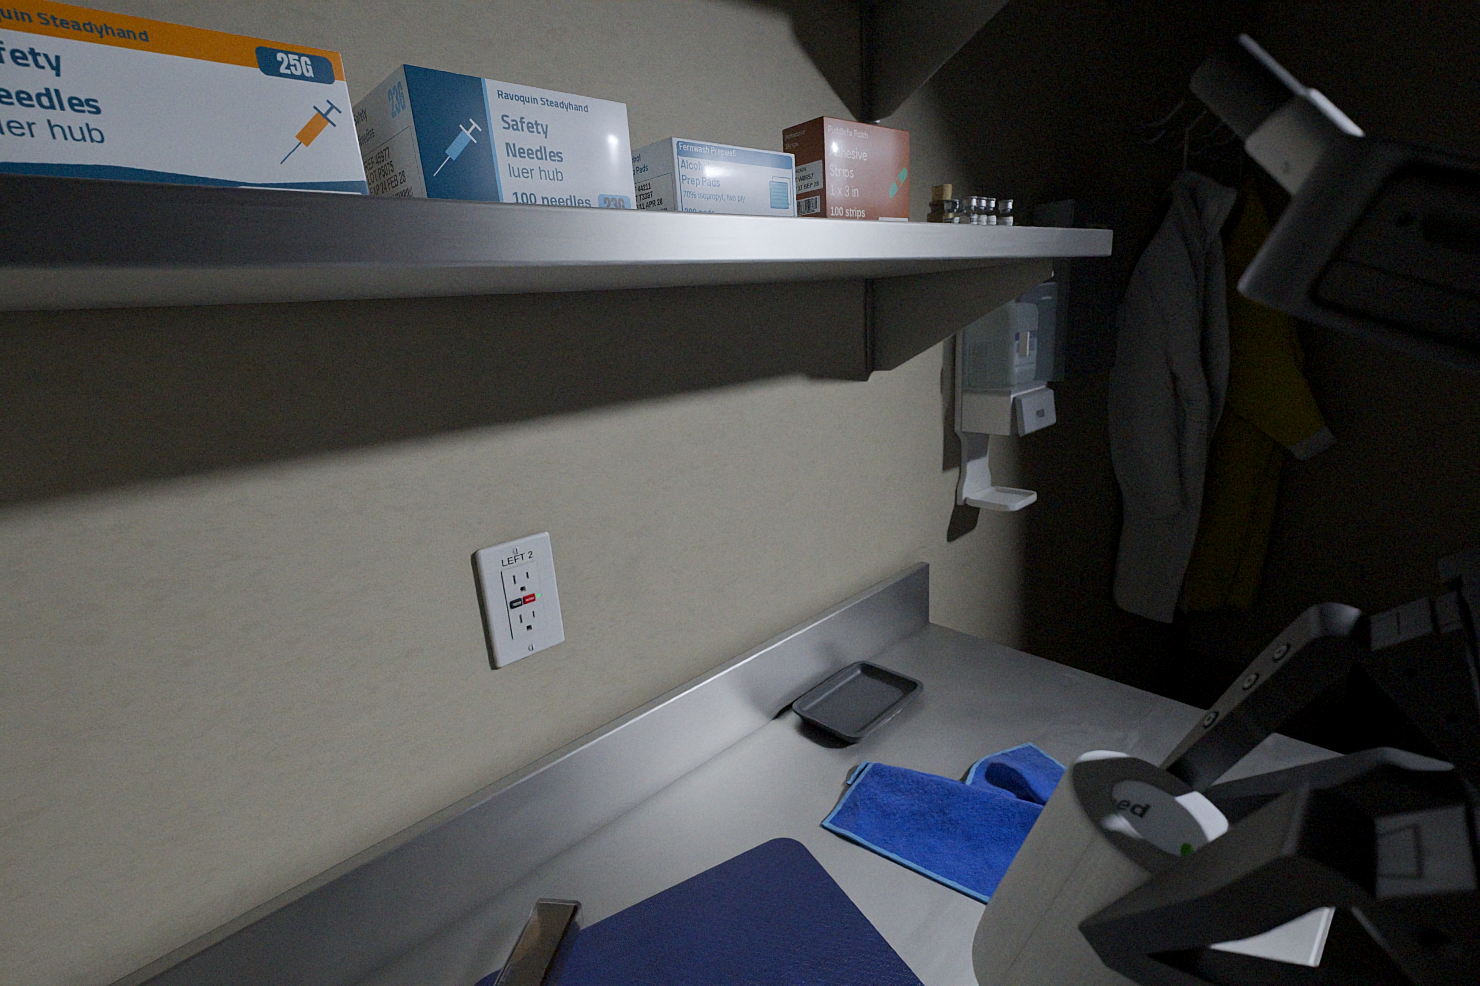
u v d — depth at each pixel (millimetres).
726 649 836
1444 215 100
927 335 875
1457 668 153
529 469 626
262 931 507
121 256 228
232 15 444
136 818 472
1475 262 99
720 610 819
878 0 812
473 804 608
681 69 673
